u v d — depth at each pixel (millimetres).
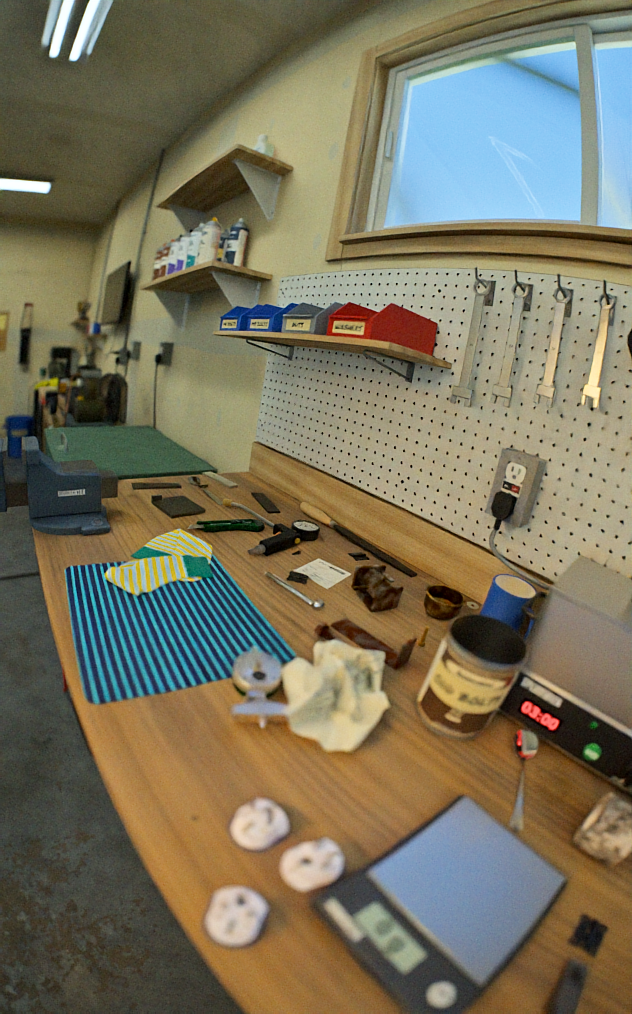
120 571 587
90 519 735
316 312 821
